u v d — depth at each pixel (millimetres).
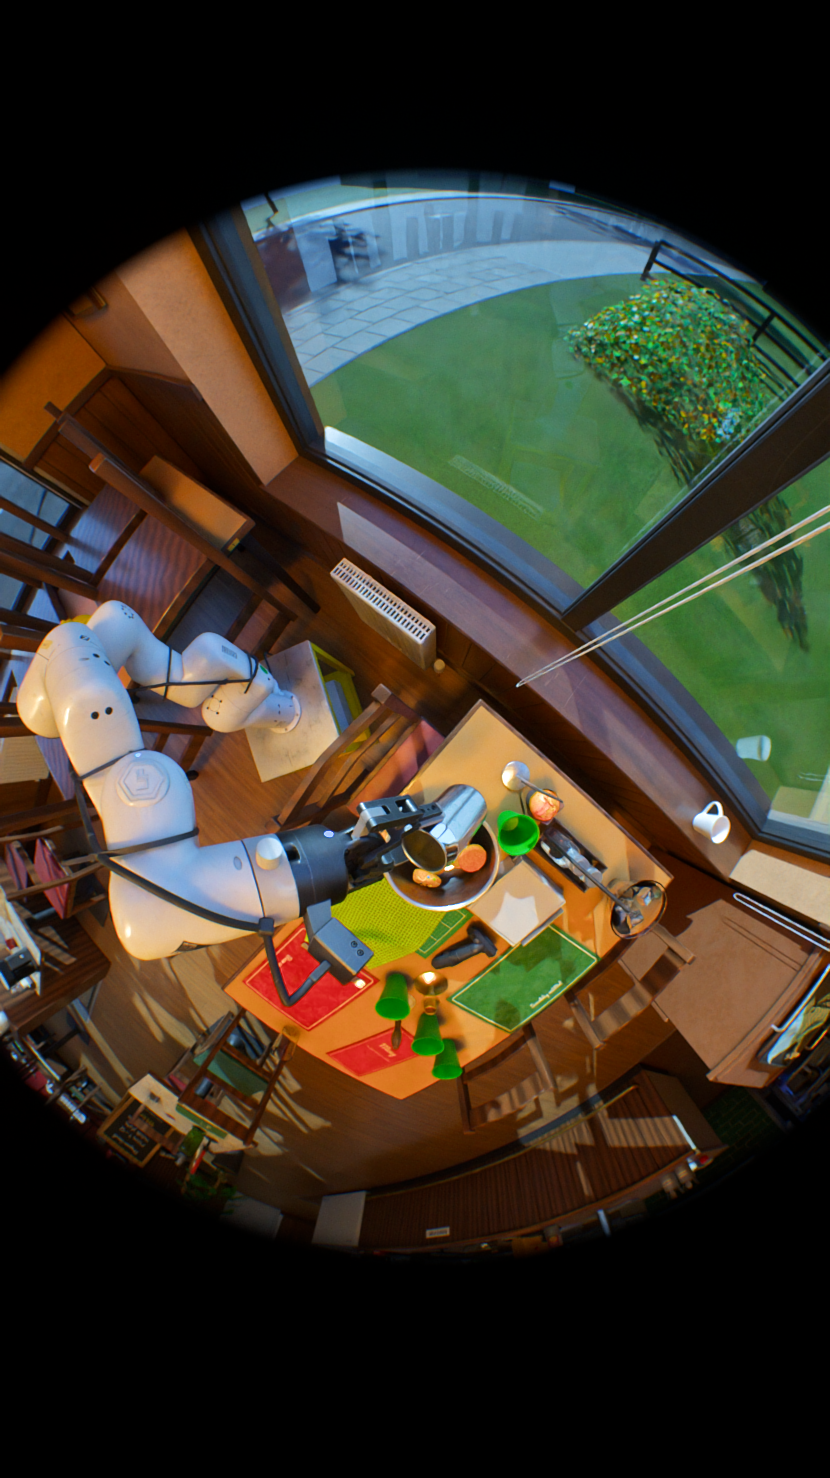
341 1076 1361
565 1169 823
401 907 680
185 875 163
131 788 165
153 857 154
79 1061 1314
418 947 675
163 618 652
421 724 977
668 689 822
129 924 123
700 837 818
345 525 862
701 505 277
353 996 670
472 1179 1052
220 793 1436
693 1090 1291
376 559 857
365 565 998
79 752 203
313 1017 667
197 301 241
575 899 681
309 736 878
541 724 1184
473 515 849
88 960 1240
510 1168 1032
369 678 1449
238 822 1430
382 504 864
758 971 526
